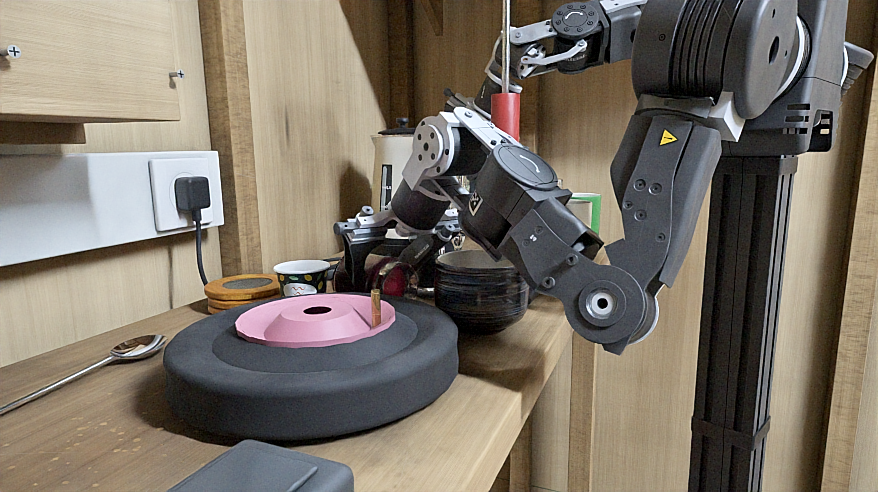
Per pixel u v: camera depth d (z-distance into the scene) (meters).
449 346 0.441
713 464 0.621
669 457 1.213
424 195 0.554
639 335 0.446
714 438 0.614
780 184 0.545
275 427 0.368
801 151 0.494
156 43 0.486
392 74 1.256
